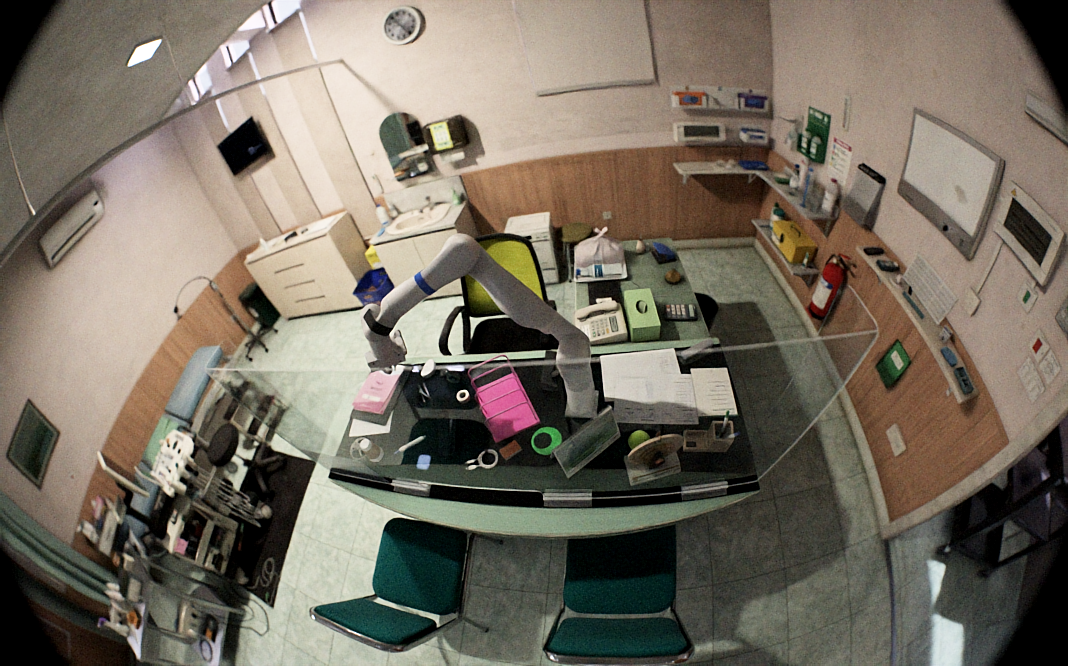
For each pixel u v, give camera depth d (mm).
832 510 1111
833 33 811
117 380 1506
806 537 1082
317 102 2058
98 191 1100
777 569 1035
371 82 2000
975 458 377
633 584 903
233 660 809
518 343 1874
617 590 901
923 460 708
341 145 2374
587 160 2422
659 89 1929
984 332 414
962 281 530
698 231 2740
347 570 1437
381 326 818
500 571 1386
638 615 1100
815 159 1420
